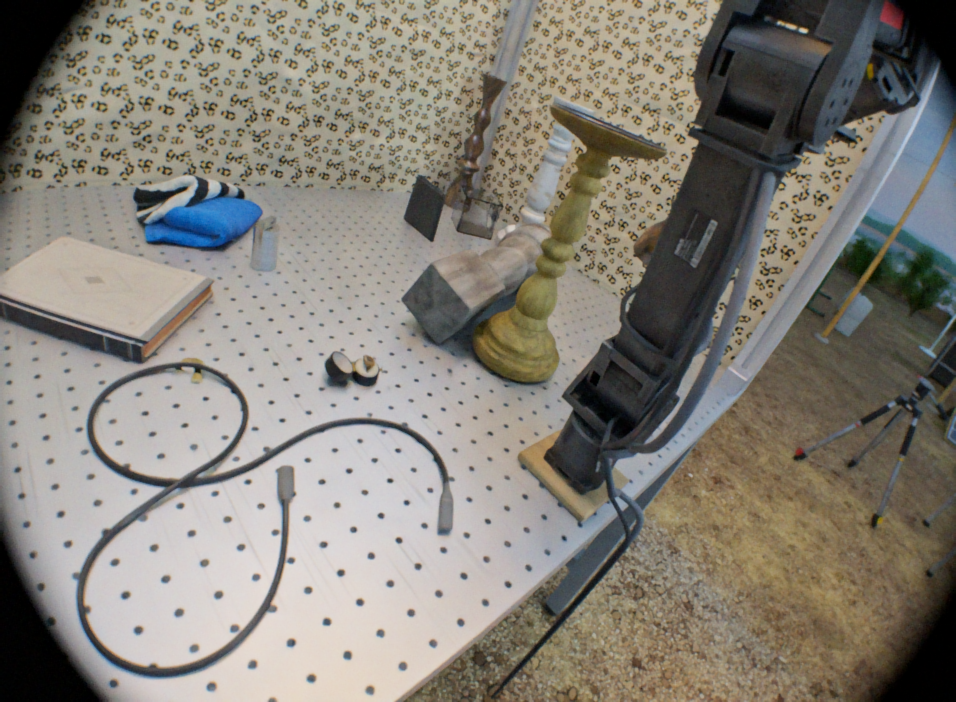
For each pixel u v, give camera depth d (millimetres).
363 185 966
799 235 695
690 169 301
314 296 579
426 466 413
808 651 1281
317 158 861
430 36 865
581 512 415
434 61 905
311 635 268
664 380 390
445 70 934
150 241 552
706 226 304
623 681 1067
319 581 298
